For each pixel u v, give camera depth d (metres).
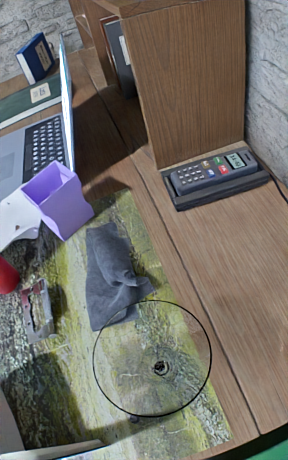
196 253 0.455
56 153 0.659
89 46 1.110
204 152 0.577
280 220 0.455
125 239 0.491
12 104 0.879
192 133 0.530
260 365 0.339
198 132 0.533
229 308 0.393
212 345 0.369
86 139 0.696
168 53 0.397
